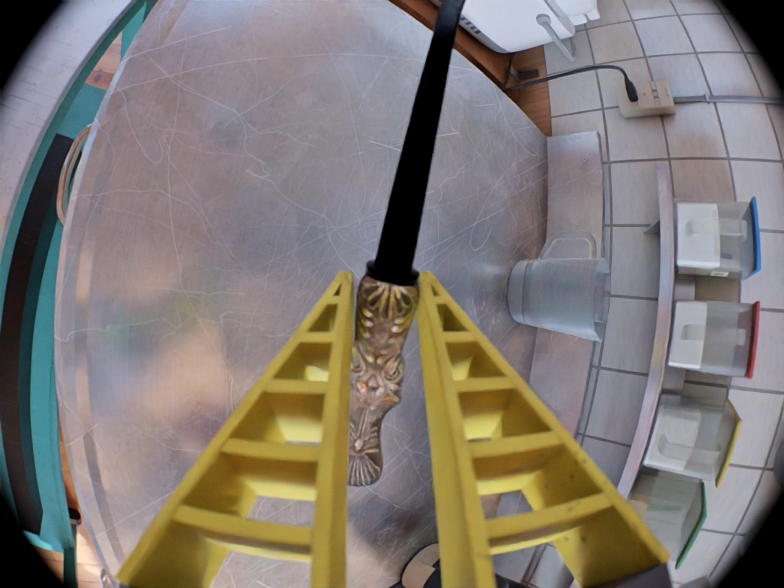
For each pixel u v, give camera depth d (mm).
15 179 150
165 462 163
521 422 67
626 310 384
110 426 140
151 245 158
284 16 189
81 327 130
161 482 159
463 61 328
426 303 92
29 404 379
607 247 412
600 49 404
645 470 316
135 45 124
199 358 181
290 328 222
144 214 153
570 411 410
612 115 402
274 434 72
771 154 201
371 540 283
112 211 140
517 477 64
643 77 352
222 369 191
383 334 99
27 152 154
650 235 363
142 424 155
